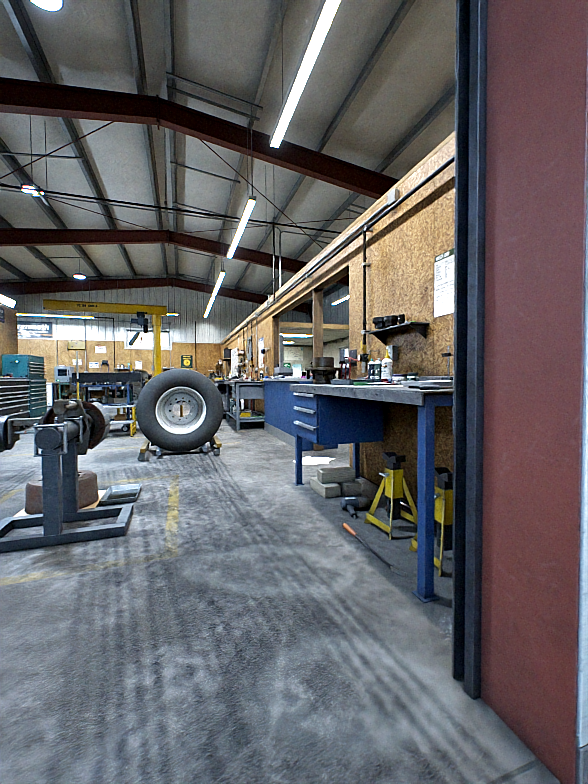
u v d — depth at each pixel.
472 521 1.012
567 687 0.793
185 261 12.284
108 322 13.307
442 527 1.719
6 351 7.161
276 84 4.757
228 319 14.759
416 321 2.514
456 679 1.092
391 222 2.787
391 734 0.925
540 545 0.848
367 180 6.148
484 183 0.983
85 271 12.384
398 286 2.712
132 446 4.905
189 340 14.275
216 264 12.274
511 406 0.916
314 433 2.639
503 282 0.932
